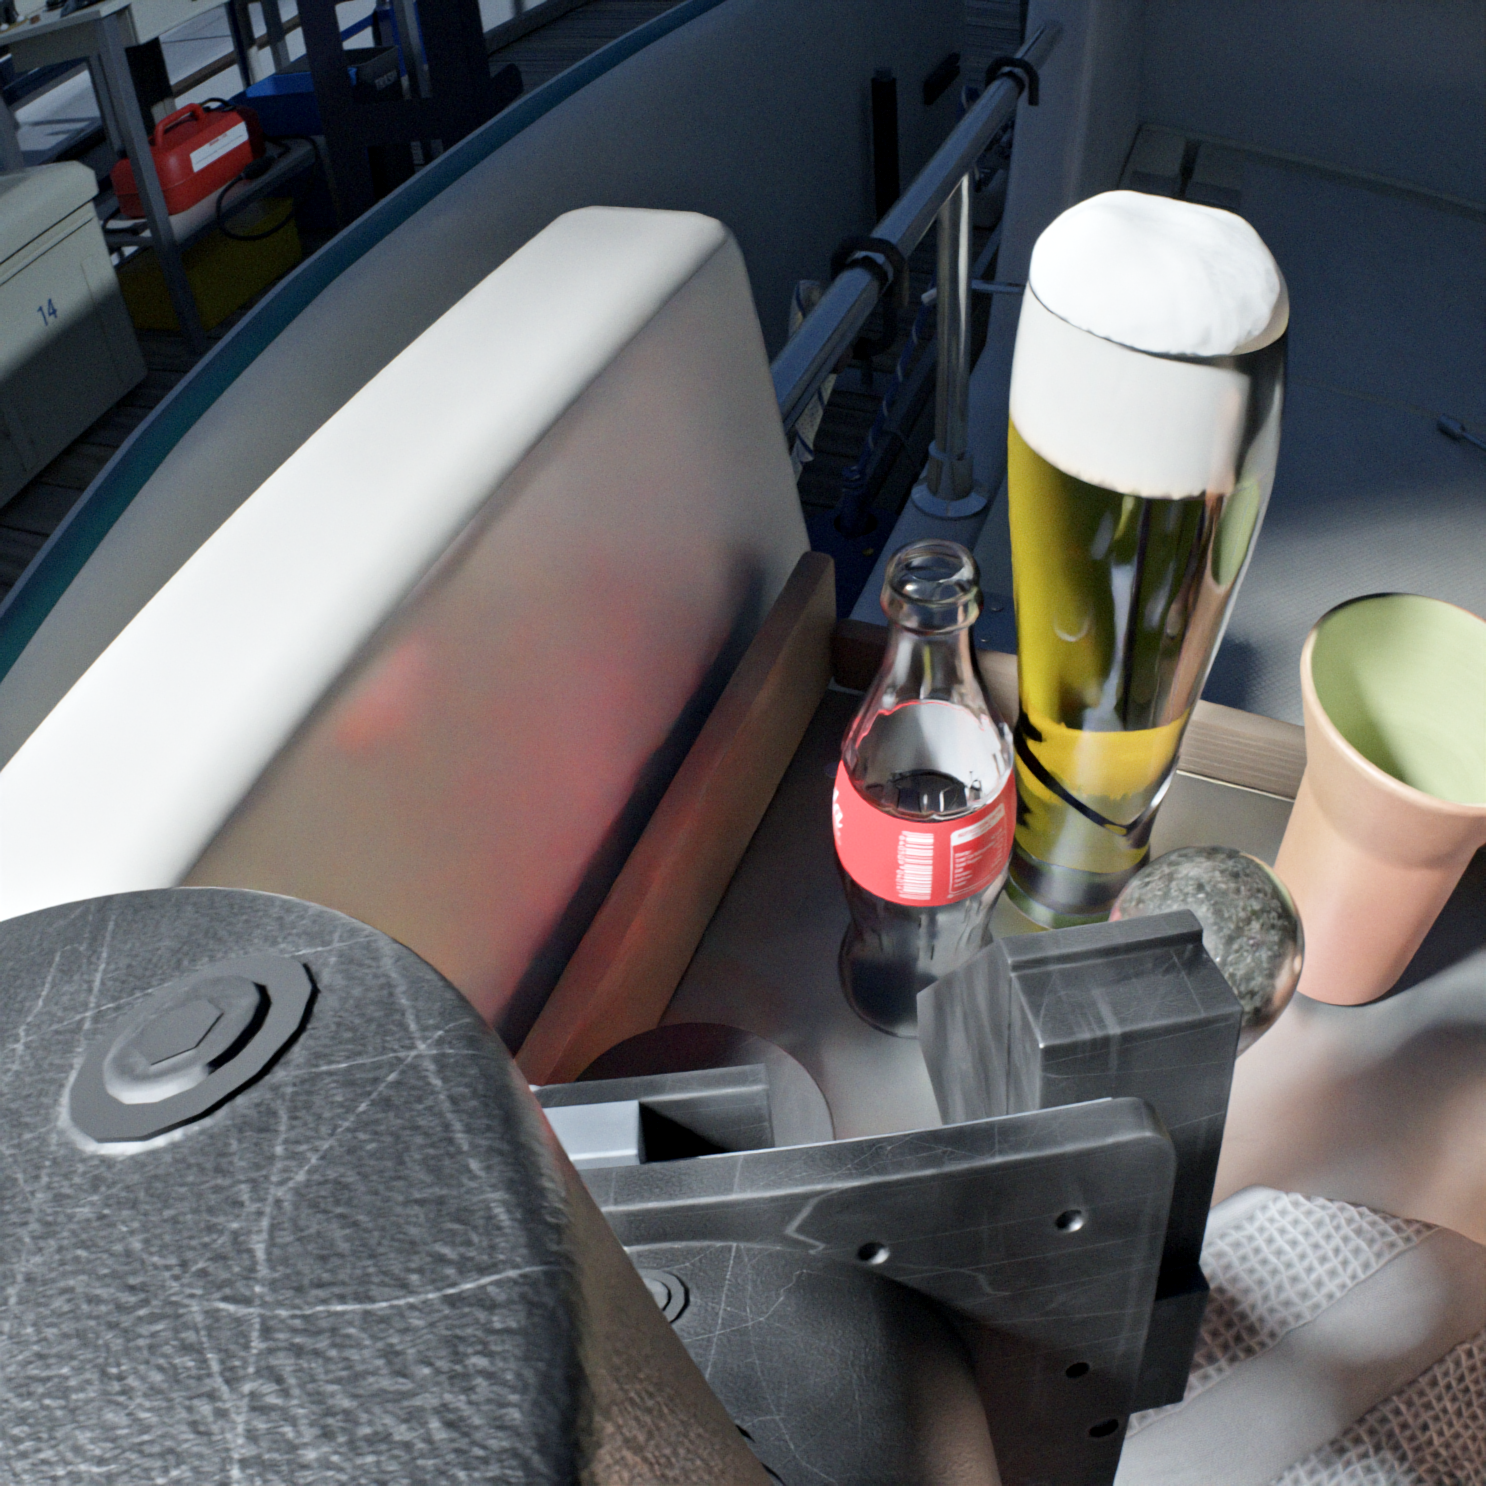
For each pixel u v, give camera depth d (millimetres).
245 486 860
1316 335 1081
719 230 388
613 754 397
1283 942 239
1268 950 237
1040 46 920
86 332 2331
